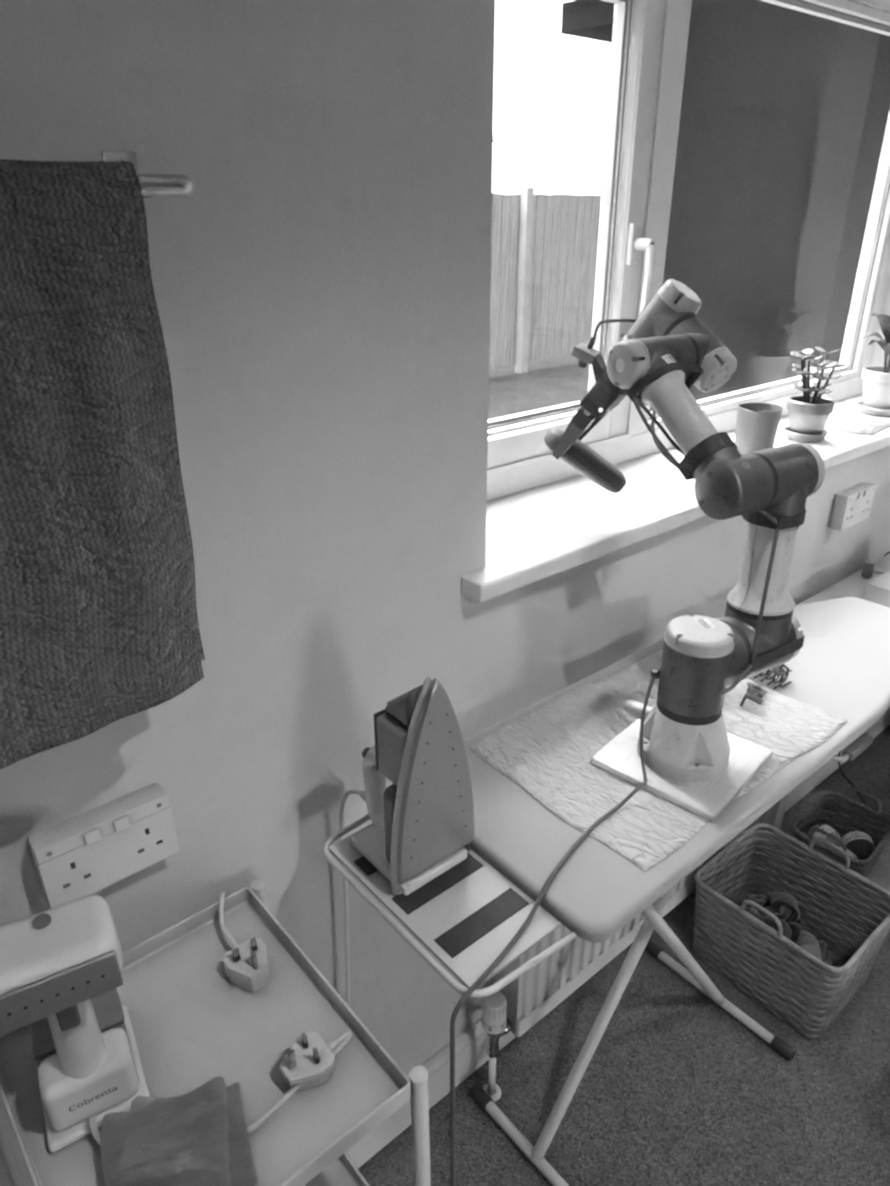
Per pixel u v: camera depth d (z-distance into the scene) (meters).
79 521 0.647
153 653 0.719
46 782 0.872
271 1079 0.851
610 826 1.052
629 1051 1.711
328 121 0.835
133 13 0.693
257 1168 0.772
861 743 1.290
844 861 2.062
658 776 1.128
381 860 1.002
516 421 1.497
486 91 0.945
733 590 1.144
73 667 0.678
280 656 1.021
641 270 1.558
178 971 0.972
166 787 0.974
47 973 0.672
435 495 1.101
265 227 0.828
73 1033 0.760
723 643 1.052
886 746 2.679
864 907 1.845
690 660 1.061
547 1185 1.476
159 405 0.661
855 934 1.877
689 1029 1.756
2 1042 0.890
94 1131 0.786
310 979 0.961
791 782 1.141
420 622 1.163
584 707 1.304
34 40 0.655
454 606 1.198
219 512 0.900
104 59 0.691
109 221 0.588
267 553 0.958
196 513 0.883
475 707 1.309
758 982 1.785
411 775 0.892
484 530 1.187
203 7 0.726
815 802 2.234
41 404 0.599
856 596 1.977
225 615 0.949
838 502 1.925
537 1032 1.751
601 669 1.516
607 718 1.276
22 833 0.874
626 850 1.012
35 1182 0.741
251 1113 0.819
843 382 2.247
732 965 1.831
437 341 1.018
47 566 0.638
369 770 1.030
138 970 0.974
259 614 0.979
